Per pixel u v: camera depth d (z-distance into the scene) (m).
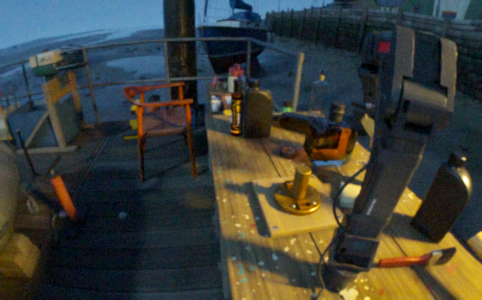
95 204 1.619
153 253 1.294
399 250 0.449
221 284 1.143
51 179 1.184
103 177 1.919
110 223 1.471
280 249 0.477
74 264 1.140
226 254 0.465
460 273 0.357
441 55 0.202
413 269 0.396
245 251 0.473
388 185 0.280
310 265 0.439
